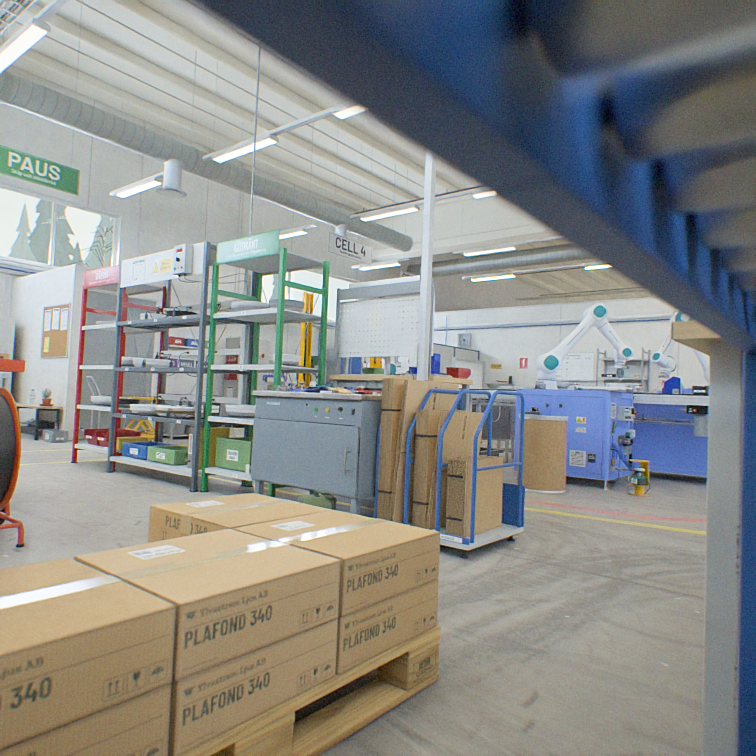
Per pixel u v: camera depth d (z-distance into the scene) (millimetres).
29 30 5358
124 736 888
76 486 4329
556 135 203
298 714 1367
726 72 204
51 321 8334
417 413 3077
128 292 5927
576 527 3611
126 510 3557
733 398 1019
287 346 13955
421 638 1494
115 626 877
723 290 465
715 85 207
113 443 5122
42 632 829
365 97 152
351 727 1286
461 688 1523
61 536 2883
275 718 1115
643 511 4276
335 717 1320
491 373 14072
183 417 4663
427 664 1516
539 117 190
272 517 1665
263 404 3642
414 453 3174
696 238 383
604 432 5343
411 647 1460
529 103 184
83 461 5777
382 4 126
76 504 3674
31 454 6170
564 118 206
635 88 222
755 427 735
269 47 132
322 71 141
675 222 337
